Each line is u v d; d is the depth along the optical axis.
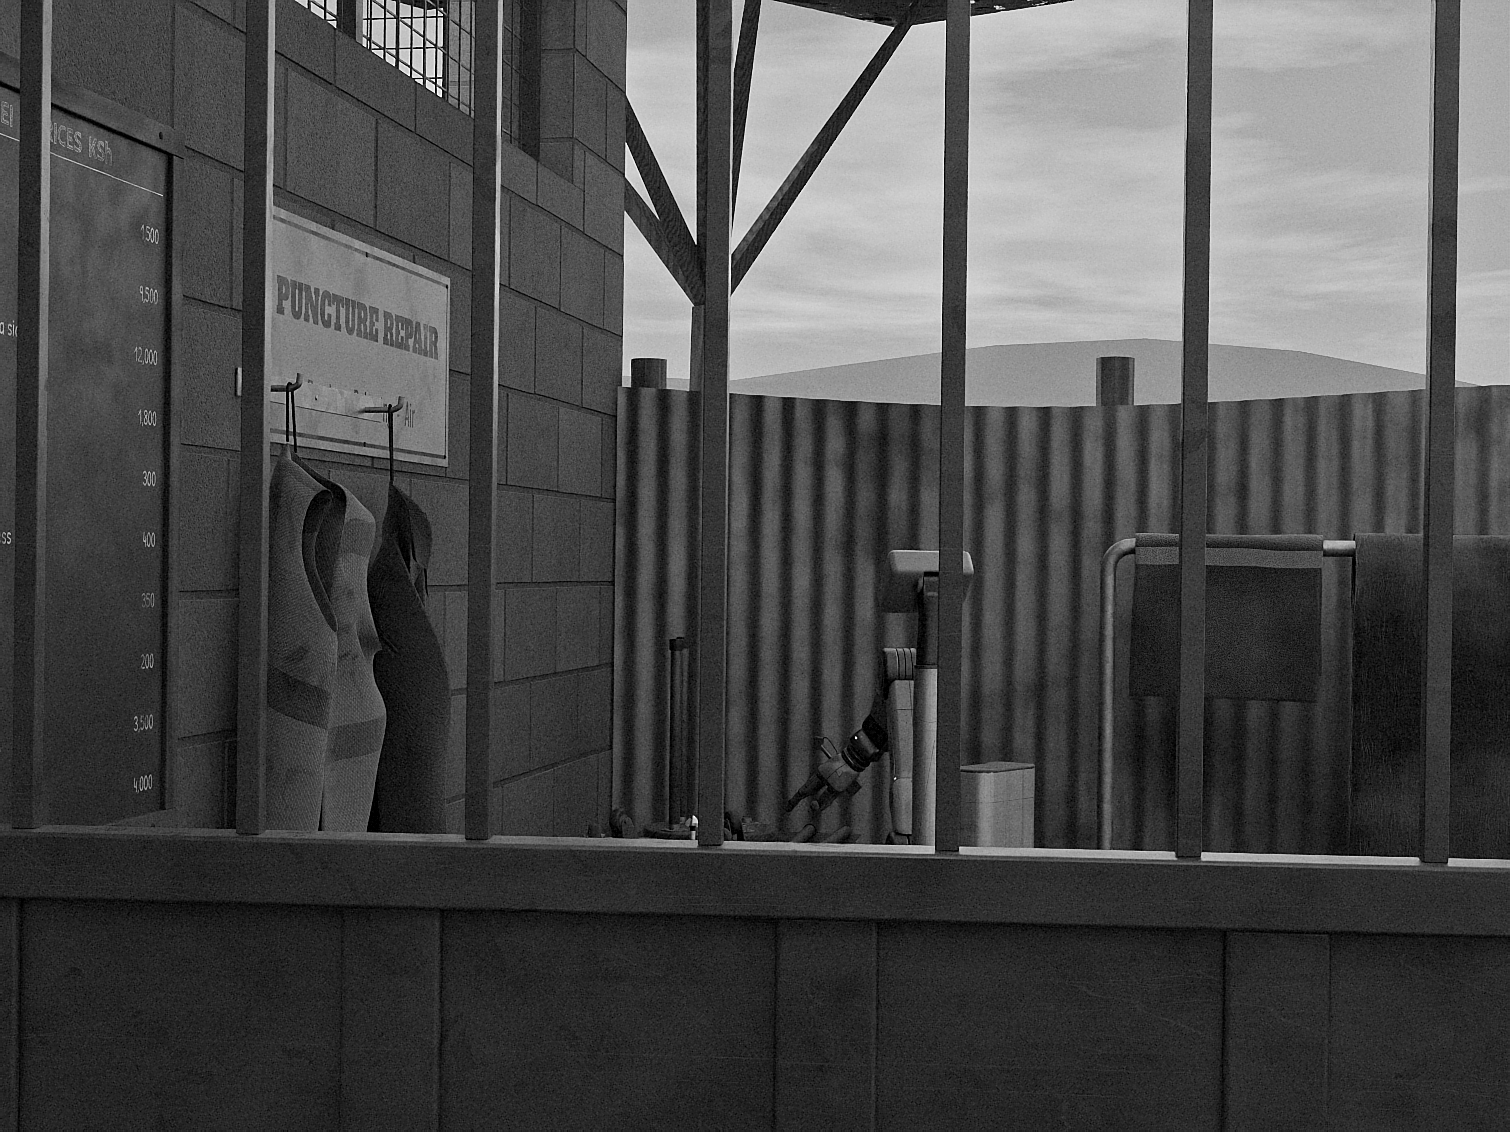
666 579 5.436
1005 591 5.307
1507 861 1.285
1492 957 1.283
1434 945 1.286
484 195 1.320
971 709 5.322
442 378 4.143
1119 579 5.248
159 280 2.936
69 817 2.711
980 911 1.283
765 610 5.396
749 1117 1.321
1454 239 1.271
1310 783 5.174
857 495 5.355
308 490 3.215
